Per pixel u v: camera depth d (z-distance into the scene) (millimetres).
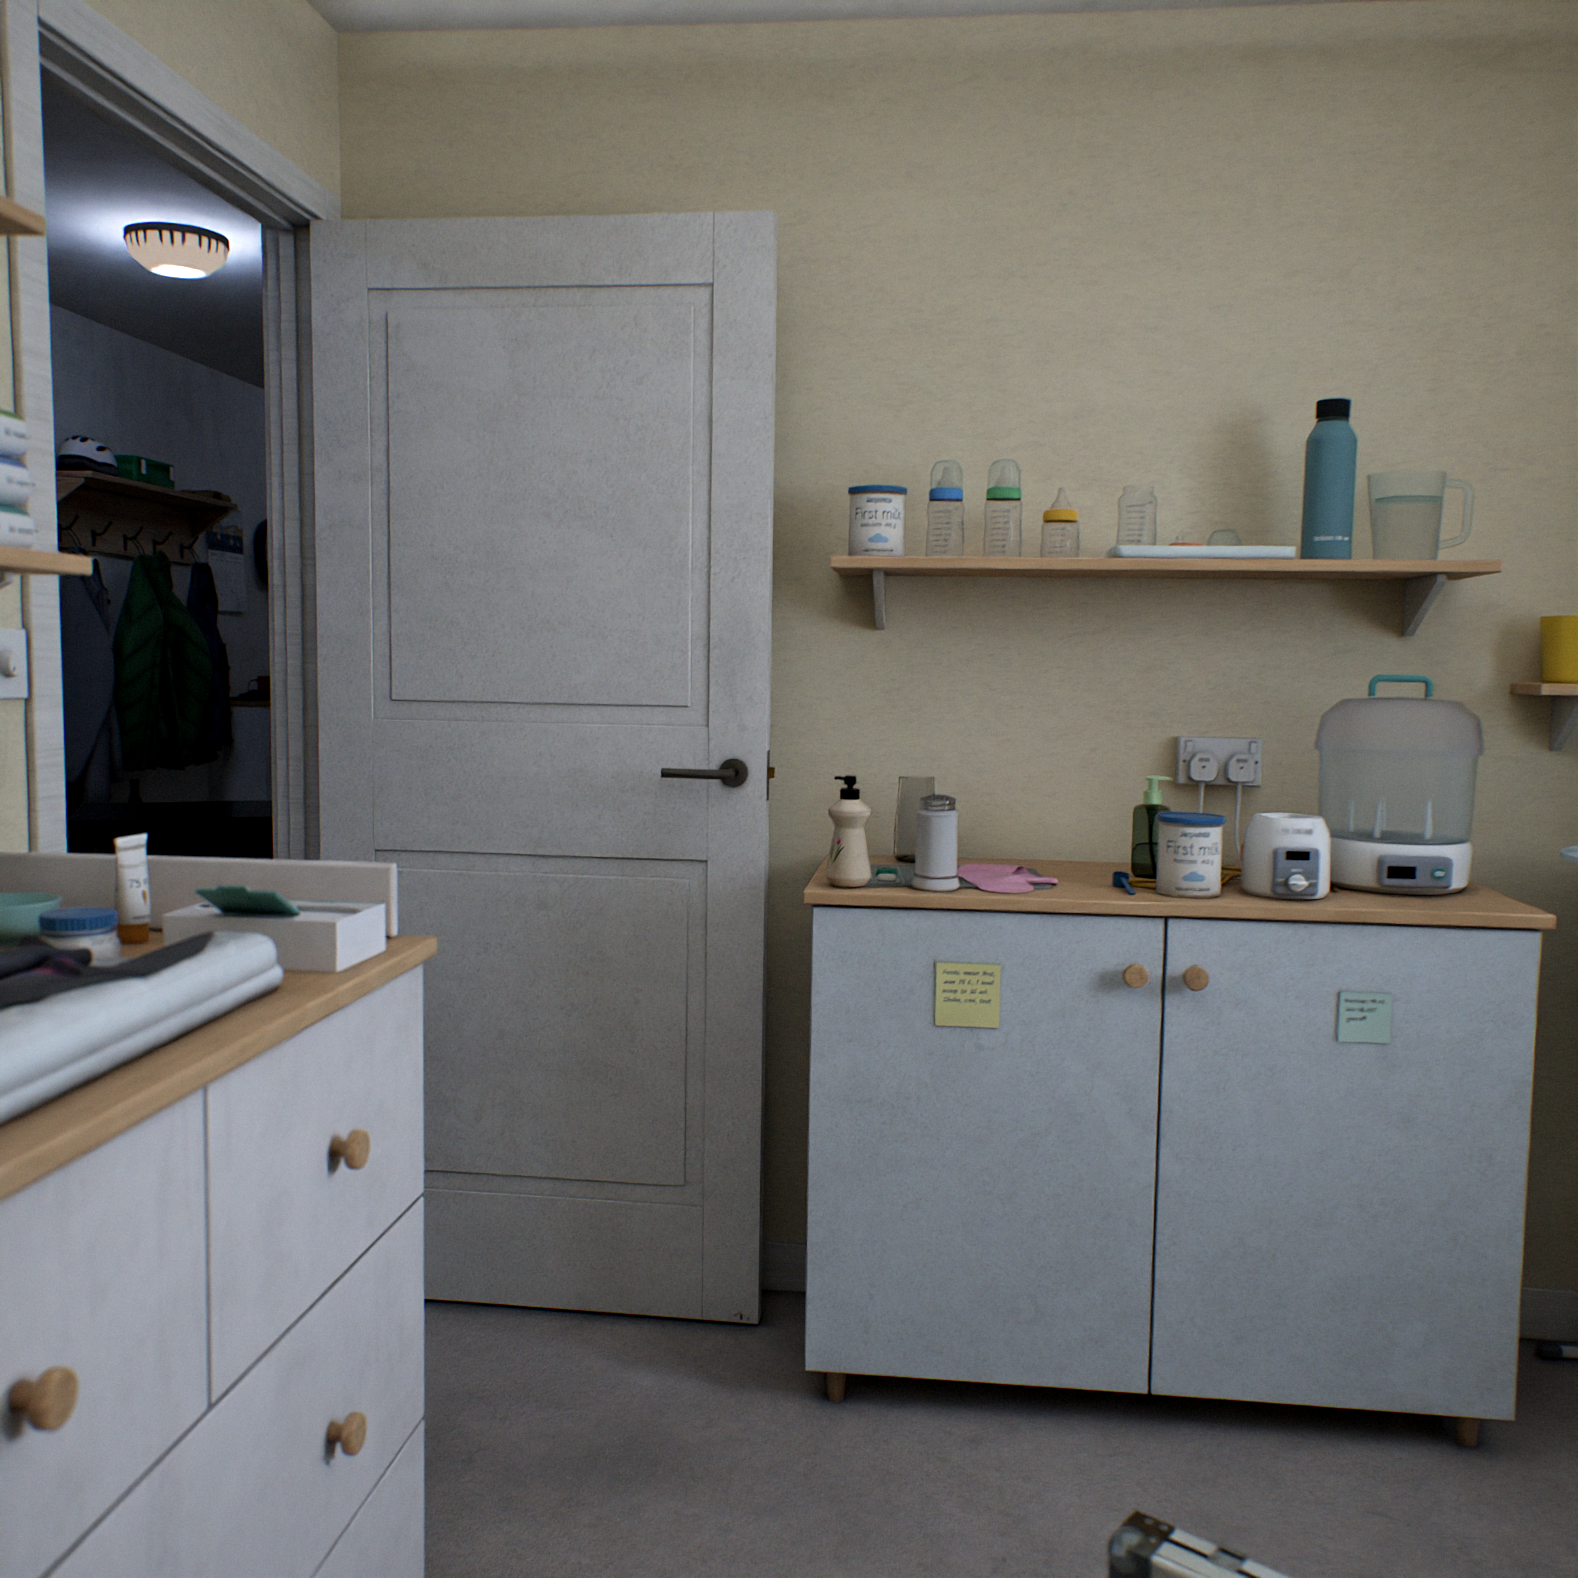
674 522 2622
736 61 2705
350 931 1524
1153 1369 2357
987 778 2772
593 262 2601
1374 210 2615
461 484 2670
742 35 2700
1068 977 2316
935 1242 2376
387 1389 1615
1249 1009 2292
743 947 2671
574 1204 2758
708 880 2669
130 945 1621
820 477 2755
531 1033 2742
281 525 2767
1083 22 2638
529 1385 2506
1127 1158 2332
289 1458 1374
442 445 2668
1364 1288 2311
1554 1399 2527
